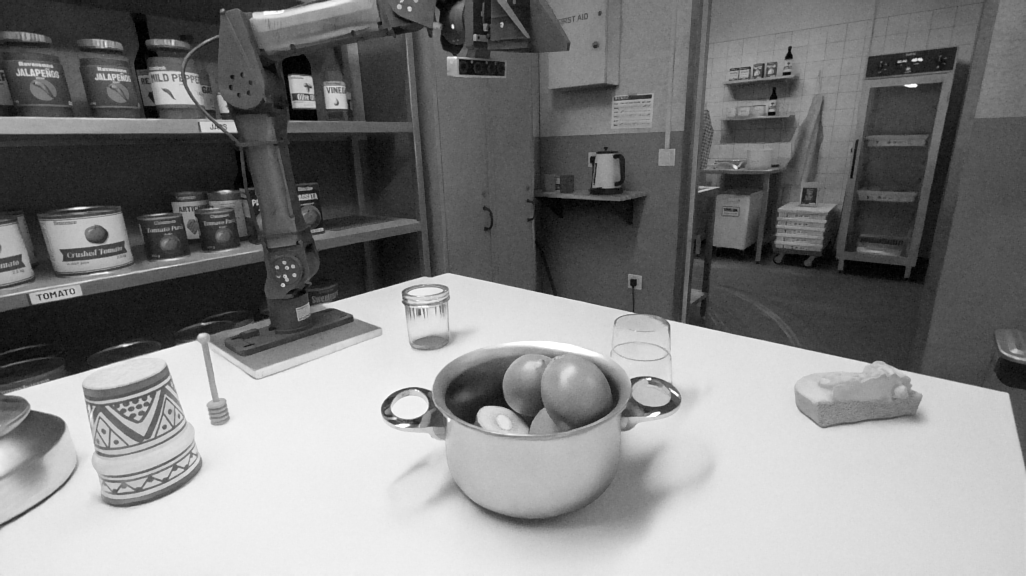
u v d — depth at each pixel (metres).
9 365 1.186
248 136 0.690
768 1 4.806
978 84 1.746
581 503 0.394
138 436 0.429
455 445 0.407
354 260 2.169
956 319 1.938
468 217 2.029
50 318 1.427
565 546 0.377
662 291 2.733
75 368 1.489
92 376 0.434
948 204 1.871
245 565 0.369
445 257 1.965
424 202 1.845
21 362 1.202
